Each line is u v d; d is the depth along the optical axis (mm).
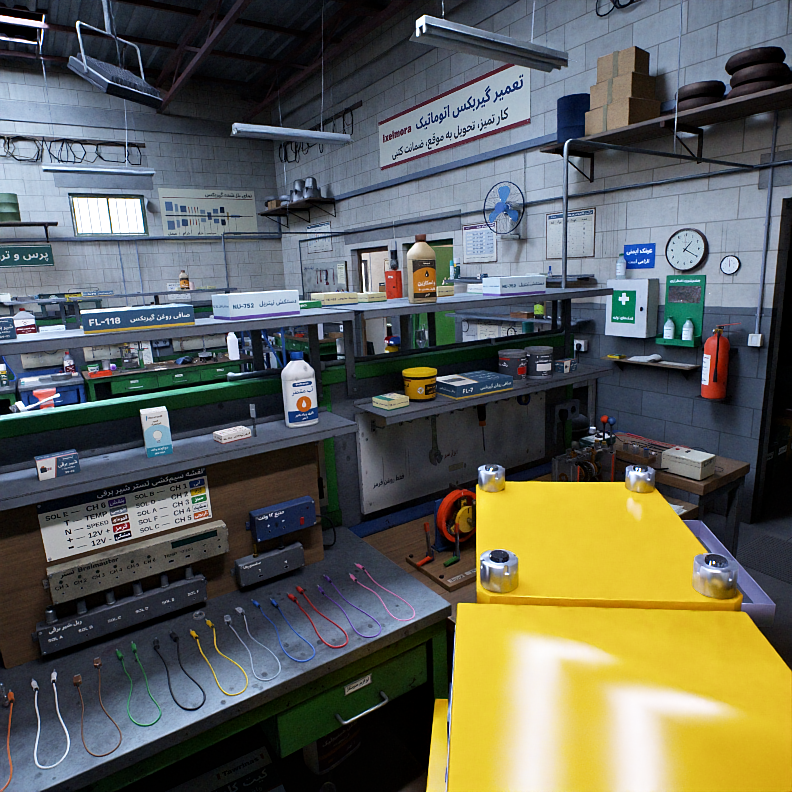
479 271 5514
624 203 4102
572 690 633
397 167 6365
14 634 1317
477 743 568
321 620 1464
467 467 2301
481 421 2232
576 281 4572
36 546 1315
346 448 1999
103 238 7903
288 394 1661
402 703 2318
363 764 1781
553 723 588
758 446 3590
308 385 1680
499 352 2199
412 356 2125
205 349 6259
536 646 710
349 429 1702
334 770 1764
